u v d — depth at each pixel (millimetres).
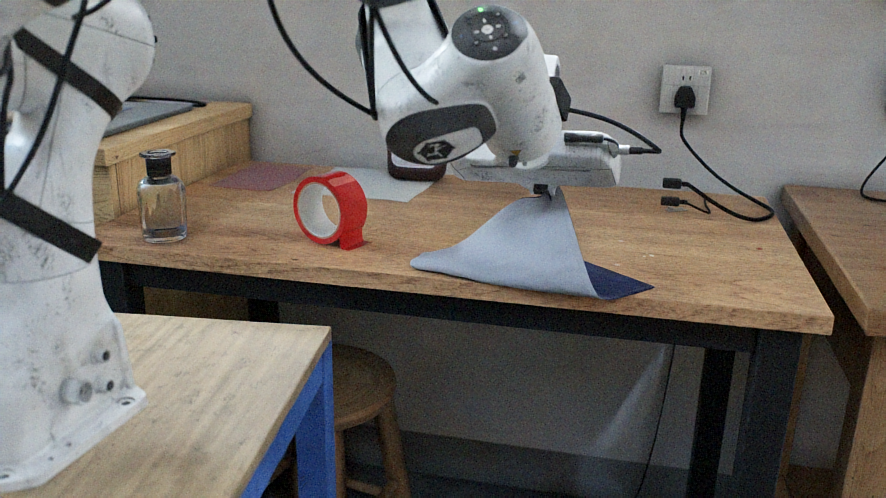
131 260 1146
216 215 1301
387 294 1110
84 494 631
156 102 1676
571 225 997
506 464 1863
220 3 1687
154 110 1542
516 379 1791
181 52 1741
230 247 1148
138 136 1352
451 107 772
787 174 1529
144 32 707
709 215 1350
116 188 1310
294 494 1666
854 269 1072
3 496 626
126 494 633
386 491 1494
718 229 1273
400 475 1525
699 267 1100
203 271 1168
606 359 1728
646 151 886
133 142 1328
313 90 1698
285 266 1091
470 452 1876
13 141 695
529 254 1012
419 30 817
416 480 1894
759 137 1521
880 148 1477
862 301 973
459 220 1297
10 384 651
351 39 1646
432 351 1819
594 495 1834
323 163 1742
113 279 1194
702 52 1499
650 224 1293
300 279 1091
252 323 953
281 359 865
